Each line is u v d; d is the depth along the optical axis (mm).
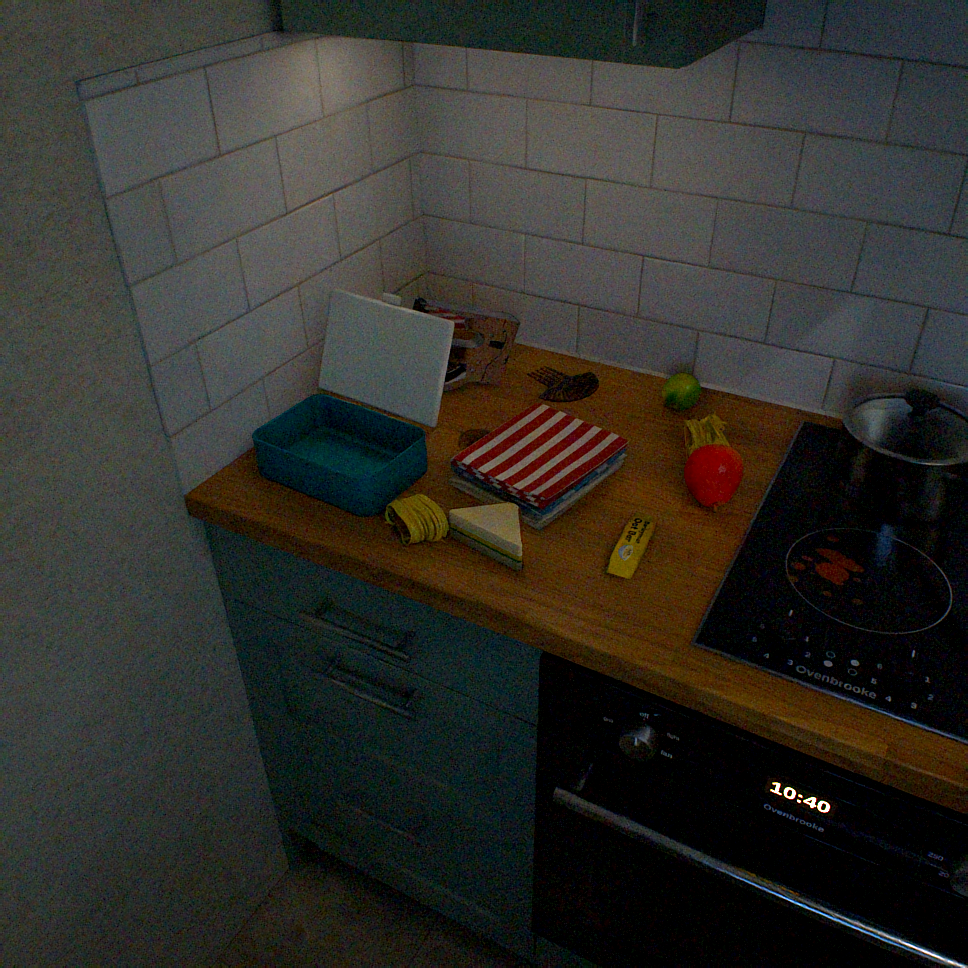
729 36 994
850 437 1117
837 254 1206
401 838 1448
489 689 1111
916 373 1239
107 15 886
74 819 1165
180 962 1477
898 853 888
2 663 996
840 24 1062
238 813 1513
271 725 1441
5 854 1072
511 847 1284
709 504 1128
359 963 1575
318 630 1228
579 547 1080
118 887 1282
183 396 1118
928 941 935
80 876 1204
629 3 869
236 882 1568
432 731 1239
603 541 1089
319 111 1196
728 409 1343
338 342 1233
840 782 876
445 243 1498
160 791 1310
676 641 953
